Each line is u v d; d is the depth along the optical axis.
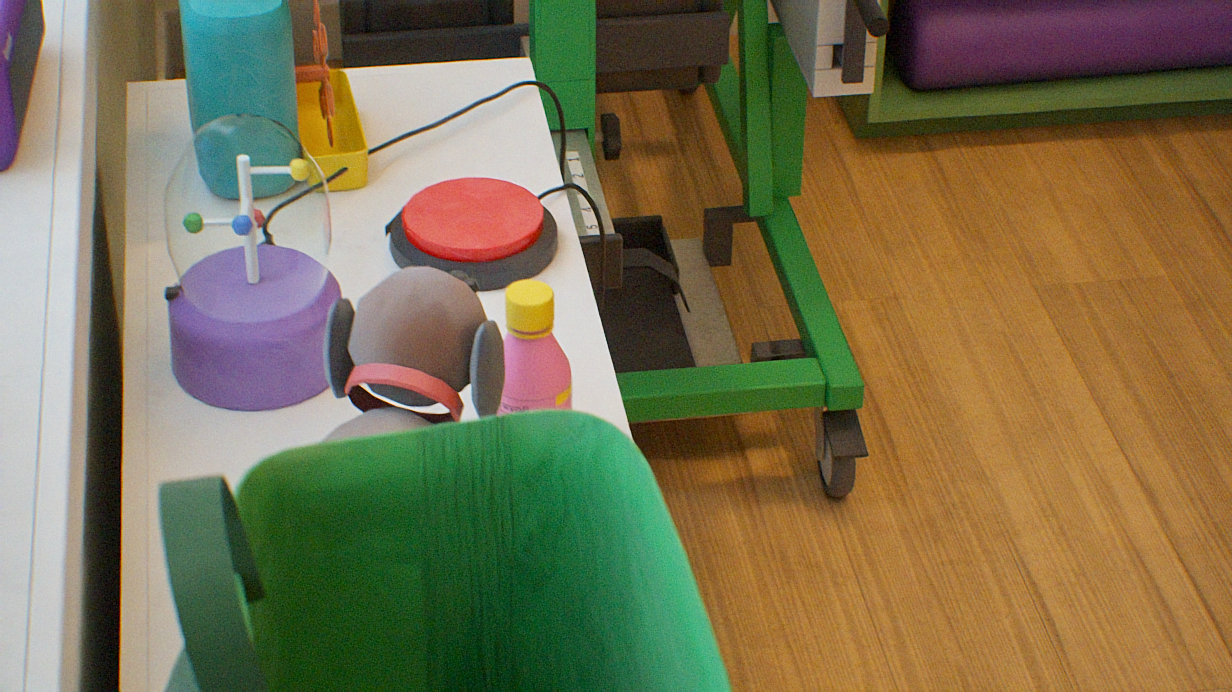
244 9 1.869
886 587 2.735
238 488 1.008
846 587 2.734
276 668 1.101
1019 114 3.566
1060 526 2.826
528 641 1.132
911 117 3.468
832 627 2.679
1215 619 2.696
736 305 3.192
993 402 3.023
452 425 1.053
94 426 1.856
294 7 3.677
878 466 2.915
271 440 1.700
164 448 1.691
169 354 1.783
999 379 3.063
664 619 0.995
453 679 1.139
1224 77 3.549
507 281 1.854
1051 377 3.067
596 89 2.777
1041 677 2.617
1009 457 2.932
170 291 1.731
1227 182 3.459
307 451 1.043
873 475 2.901
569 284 1.864
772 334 3.139
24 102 1.697
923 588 2.734
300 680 1.117
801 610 2.701
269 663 1.093
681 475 2.897
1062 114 3.577
